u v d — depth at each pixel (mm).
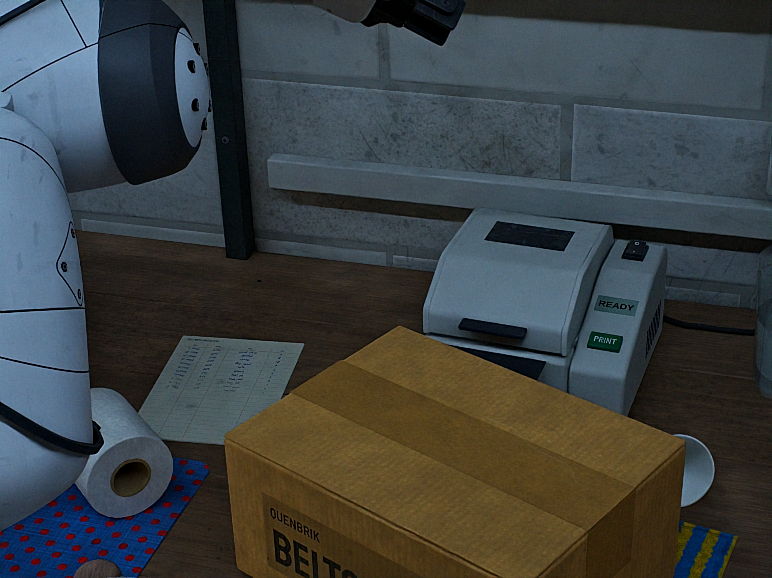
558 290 1447
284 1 1674
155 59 745
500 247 1511
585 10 1572
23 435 666
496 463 1157
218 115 1733
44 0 758
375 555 1125
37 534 1333
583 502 1108
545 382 1451
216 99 1723
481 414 1221
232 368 1588
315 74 1709
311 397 1252
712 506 1347
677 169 1629
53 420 678
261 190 1809
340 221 1797
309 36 1686
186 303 1728
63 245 696
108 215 1901
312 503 1155
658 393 1523
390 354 1314
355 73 1692
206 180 1826
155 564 1293
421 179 1700
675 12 1543
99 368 1599
